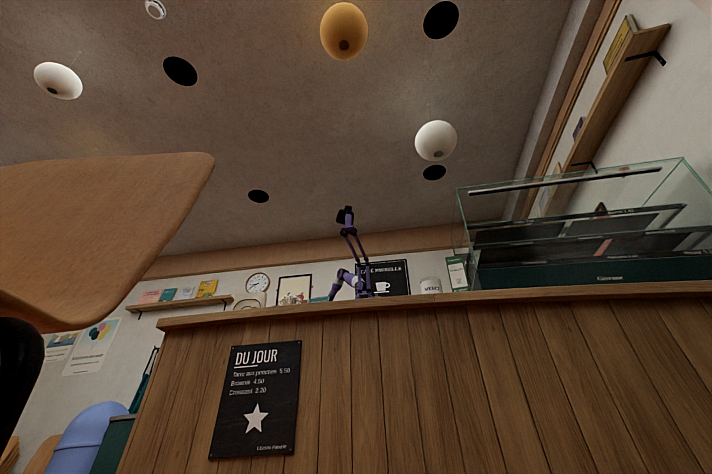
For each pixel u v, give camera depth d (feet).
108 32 8.529
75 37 8.665
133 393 13.035
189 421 4.568
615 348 4.166
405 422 4.095
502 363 4.247
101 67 9.184
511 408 4.003
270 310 5.031
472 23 8.272
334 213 13.802
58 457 10.457
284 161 11.554
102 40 8.676
